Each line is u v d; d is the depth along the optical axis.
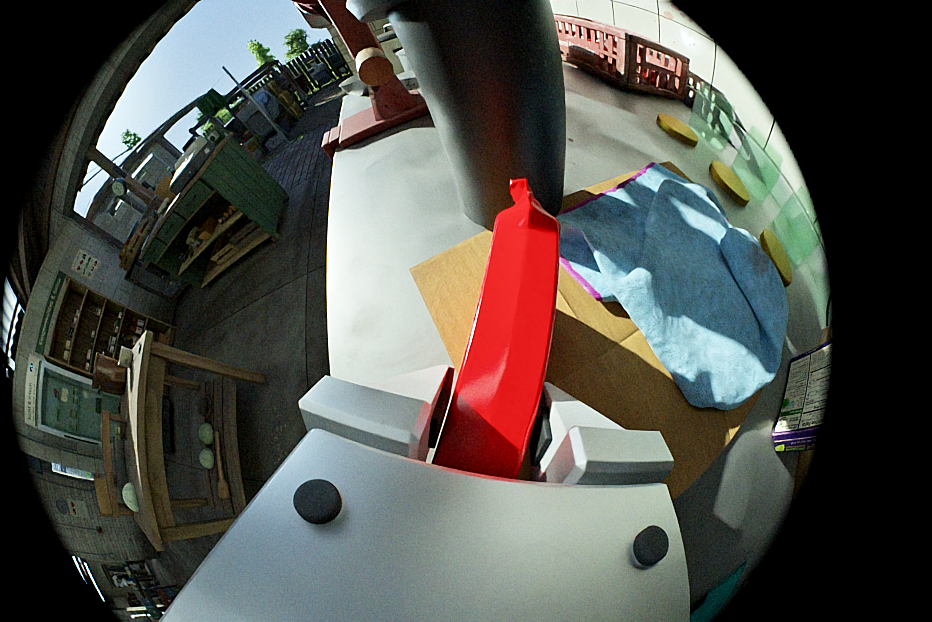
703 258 0.083
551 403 0.059
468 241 0.156
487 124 0.082
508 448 0.057
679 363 0.081
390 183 0.208
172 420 1.702
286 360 1.331
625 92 0.169
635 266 0.101
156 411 0.625
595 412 0.053
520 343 0.064
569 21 0.122
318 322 1.333
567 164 0.157
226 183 1.201
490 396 0.062
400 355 0.151
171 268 1.568
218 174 1.118
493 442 0.058
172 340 2.083
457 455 0.060
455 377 0.137
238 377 1.147
